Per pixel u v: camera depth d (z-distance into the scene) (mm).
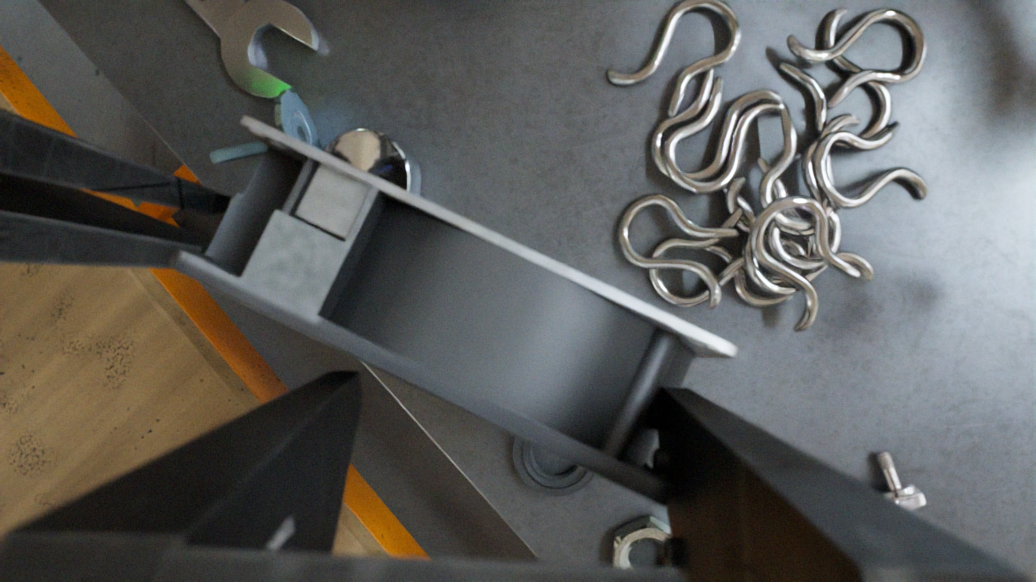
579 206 308
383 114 312
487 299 156
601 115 303
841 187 297
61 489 343
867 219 298
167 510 84
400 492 1242
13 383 340
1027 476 302
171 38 318
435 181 313
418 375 155
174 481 93
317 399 141
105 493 88
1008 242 293
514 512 326
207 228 1224
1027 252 293
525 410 155
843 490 104
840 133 278
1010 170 290
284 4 305
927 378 302
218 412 331
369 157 294
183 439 334
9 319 336
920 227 296
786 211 284
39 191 182
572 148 306
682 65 298
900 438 306
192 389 331
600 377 160
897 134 293
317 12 310
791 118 281
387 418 1229
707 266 306
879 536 88
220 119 320
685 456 150
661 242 301
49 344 336
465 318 155
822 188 276
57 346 336
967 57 287
